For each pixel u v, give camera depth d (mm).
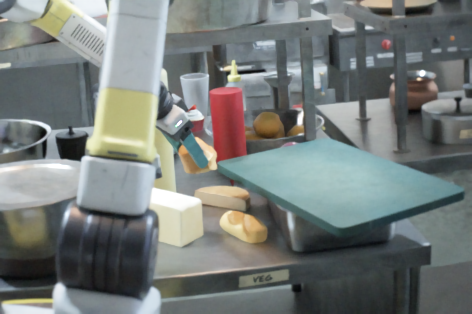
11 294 1493
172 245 1657
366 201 1476
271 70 4313
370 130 2363
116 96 1072
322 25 1996
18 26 1891
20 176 1686
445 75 5024
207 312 2663
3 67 4126
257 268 1517
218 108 1920
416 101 2509
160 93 1547
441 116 2149
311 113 2058
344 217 1411
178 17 1909
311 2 4248
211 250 1616
